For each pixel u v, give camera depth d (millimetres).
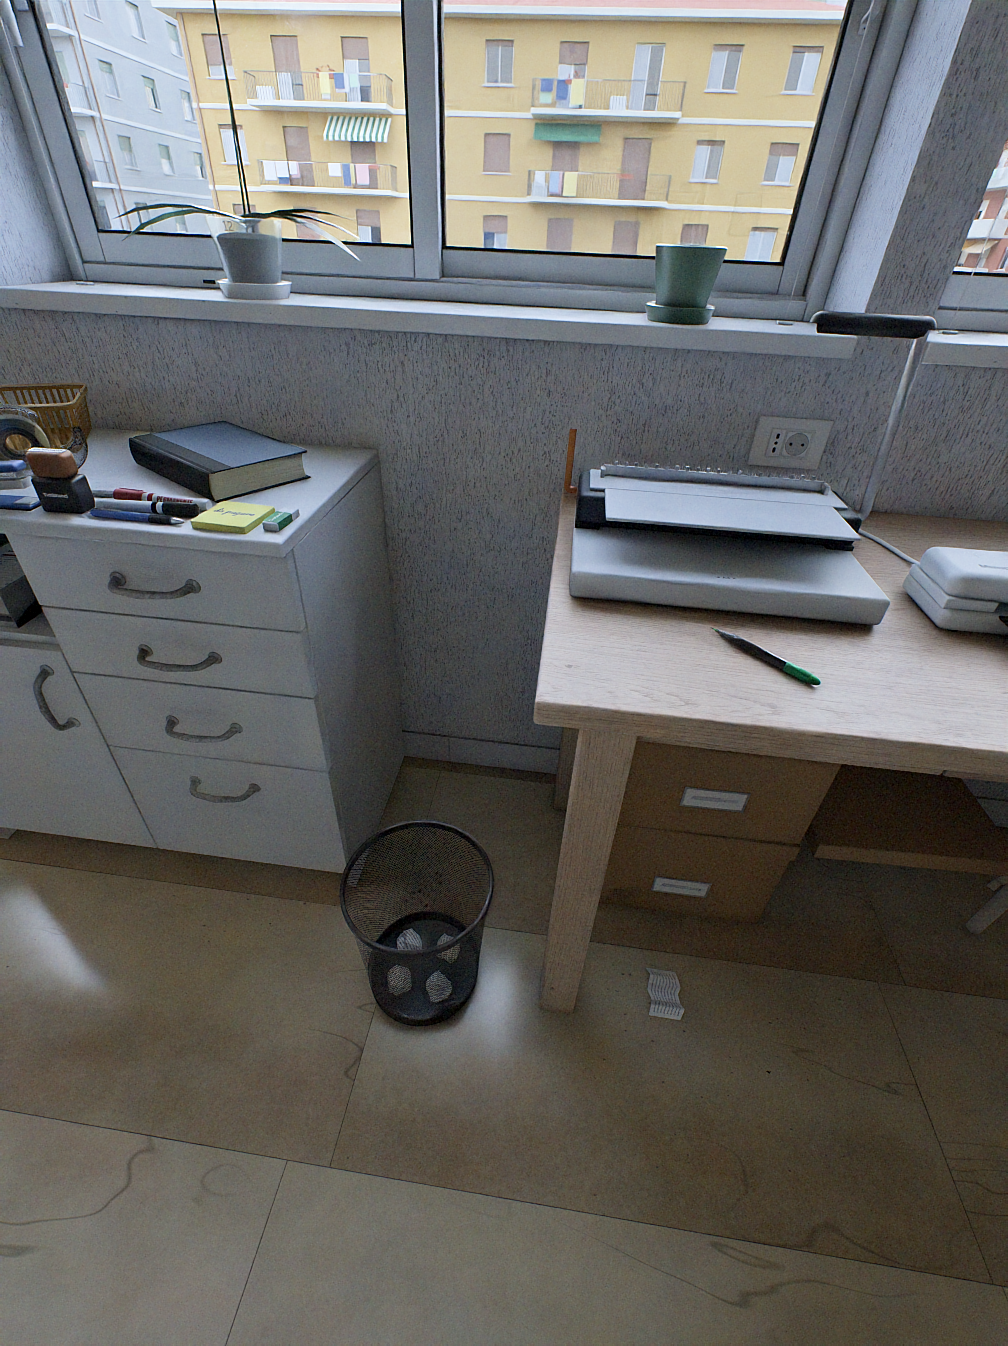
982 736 551
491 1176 854
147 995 1036
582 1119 914
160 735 995
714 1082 961
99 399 1097
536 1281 770
